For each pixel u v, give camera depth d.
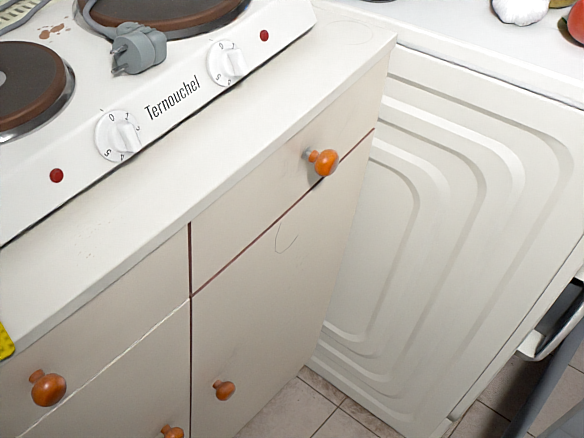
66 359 0.454
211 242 0.511
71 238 0.453
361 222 0.790
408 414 0.904
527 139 0.516
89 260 0.432
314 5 0.661
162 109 0.494
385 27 0.595
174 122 0.501
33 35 0.600
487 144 0.557
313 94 0.519
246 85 0.553
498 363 0.677
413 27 0.568
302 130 0.524
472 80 0.537
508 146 0.539
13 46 0.555
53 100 0.483
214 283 0.560
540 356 0.671
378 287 0.825
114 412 0.567
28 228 0.472
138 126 0.478
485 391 0.966
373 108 0.623
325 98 0.516
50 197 0.453
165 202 0.460
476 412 0.942
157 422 0.662
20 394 0.438
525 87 0.490
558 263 0.541
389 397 0.928
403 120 0.639
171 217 0.446
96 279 0.417
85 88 0.502
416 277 0.746
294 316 0.806
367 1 0.626
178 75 0.500
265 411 1.075
